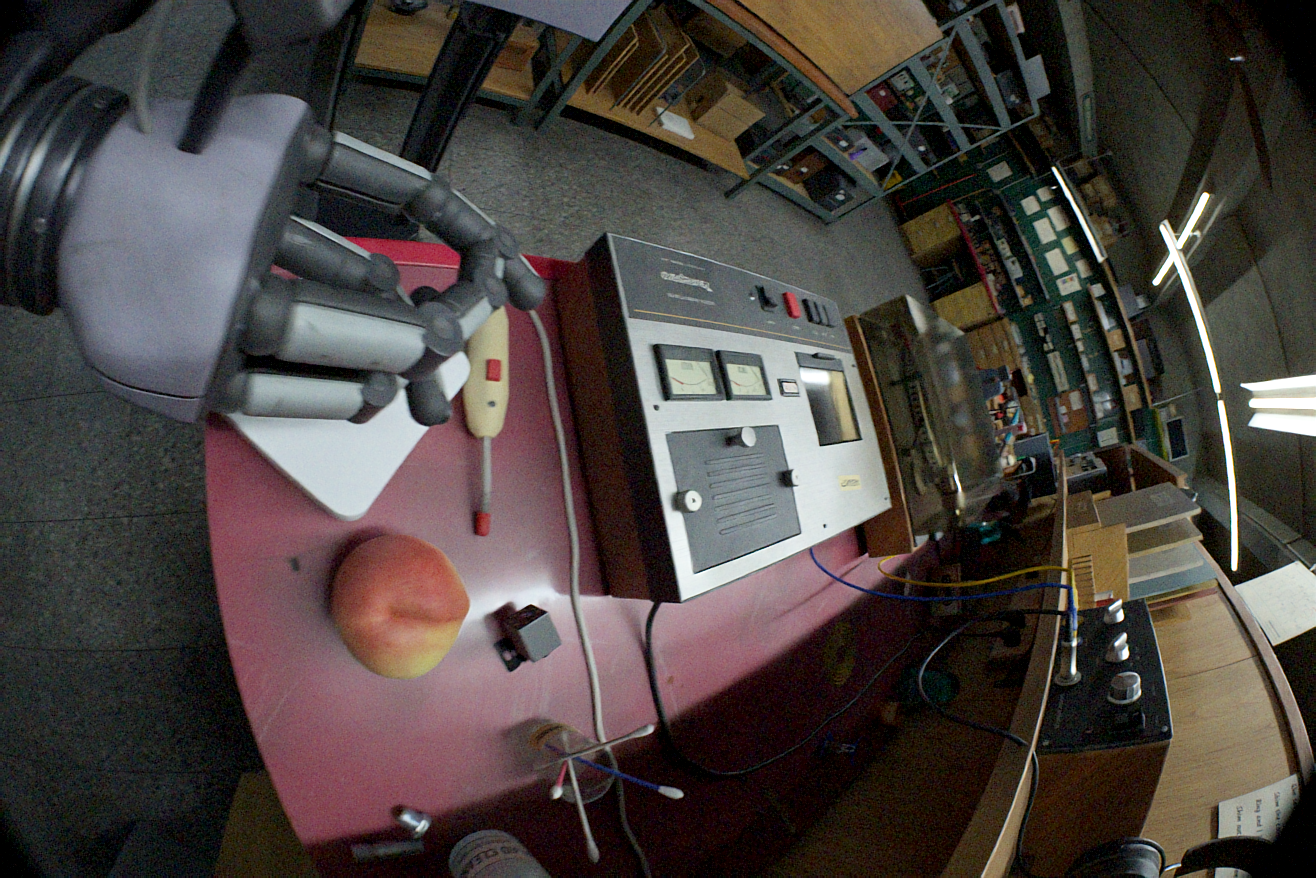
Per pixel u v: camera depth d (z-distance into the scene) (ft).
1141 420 10.062
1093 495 2.332
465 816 0.779
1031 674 0.793
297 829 0.541
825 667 1.659
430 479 0.976
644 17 4.756
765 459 1.224
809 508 1.299
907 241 15.805
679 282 1.190
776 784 1.355
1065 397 12.693
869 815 1.361
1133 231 9.223
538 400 1.197
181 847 1.147
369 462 0.759
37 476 1.288
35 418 1.316
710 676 1.306
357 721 0.725
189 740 1.706
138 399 0.207
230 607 0.633
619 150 6.086
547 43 5.011
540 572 1.081
